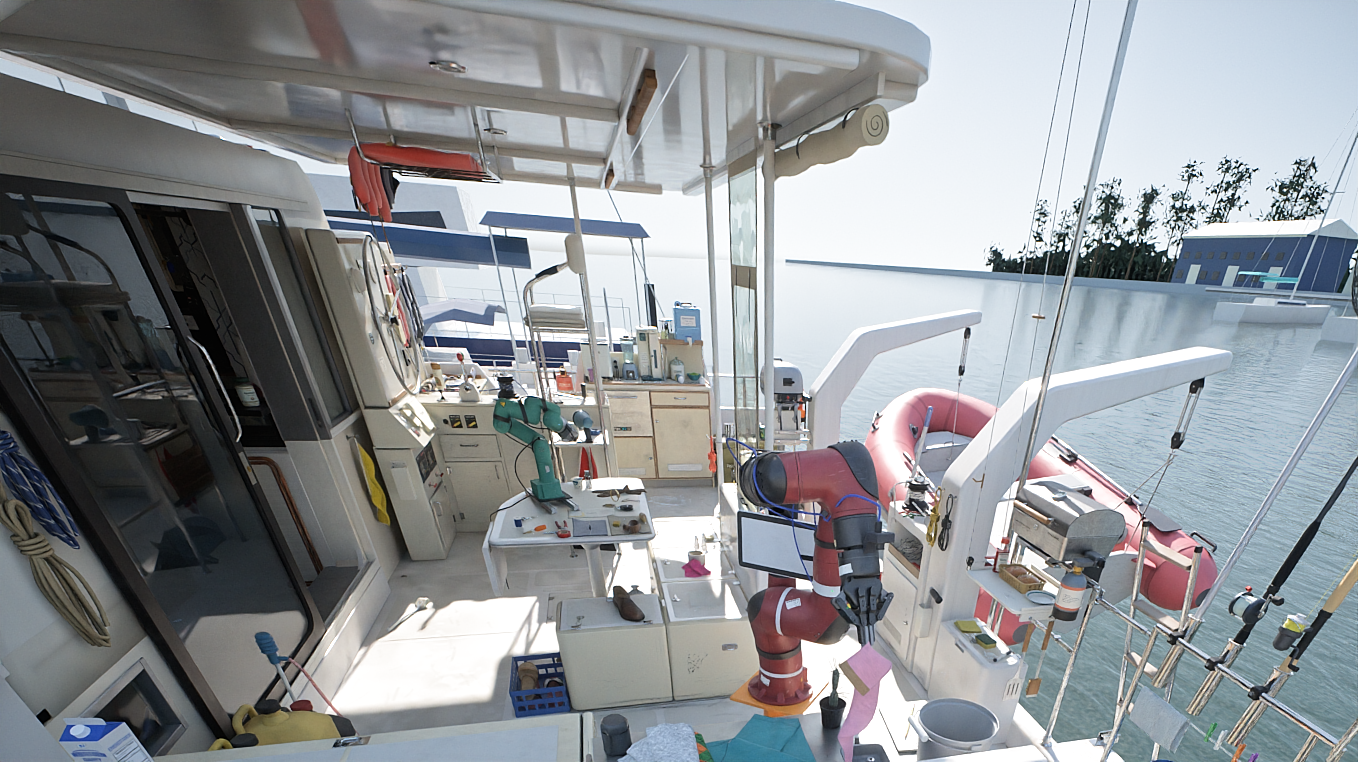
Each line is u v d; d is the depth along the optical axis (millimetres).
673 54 1369
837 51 1355
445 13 1219
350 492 3813
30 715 1673
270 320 3260
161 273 2398
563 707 3233
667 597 3343
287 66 1868
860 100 1621
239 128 2928
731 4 1260
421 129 2812
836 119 1870
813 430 4930
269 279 3193
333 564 3980
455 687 3371
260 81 1920
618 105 2062
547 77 1780
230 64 1859
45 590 1763
